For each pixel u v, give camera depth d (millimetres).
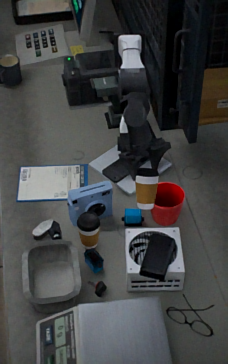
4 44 2450
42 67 2317
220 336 1430
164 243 1506
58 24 2564
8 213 1743
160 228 1577
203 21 1592
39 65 2312
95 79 1948
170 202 1730
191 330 1444
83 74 2037
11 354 1405
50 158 1920
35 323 1466
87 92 2089
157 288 1521
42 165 1896
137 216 1672
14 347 1418
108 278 1563
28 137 2001
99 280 1559
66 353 1331
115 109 2008
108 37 2449
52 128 2034
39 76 2271
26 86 2223
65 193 1794
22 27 2551
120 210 1744
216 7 3036
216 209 1739
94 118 2071
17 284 1554
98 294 1503
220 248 1631
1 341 2476
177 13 1708
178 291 1529
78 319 1380
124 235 1672
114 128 2028
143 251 1521
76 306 1410
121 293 1527
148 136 1486
